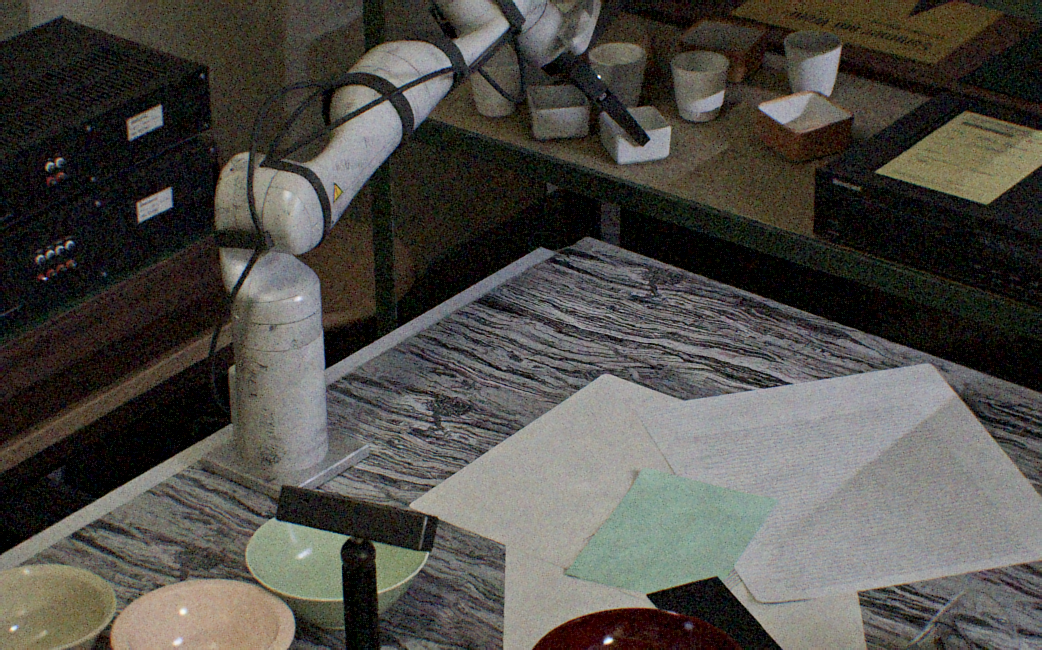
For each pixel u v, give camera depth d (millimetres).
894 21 4220
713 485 3167
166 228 3940
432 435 3273
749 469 3198
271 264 3119
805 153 3820
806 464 3205
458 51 3257
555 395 3344
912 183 3553
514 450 3240
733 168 3818
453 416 3307
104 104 3824
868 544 3068
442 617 2967
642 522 3107
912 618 2953
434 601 2991
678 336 3459
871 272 3600
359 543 2380
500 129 3930
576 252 3645
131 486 3195
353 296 4400
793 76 3984
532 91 3937
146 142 3875
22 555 3081
